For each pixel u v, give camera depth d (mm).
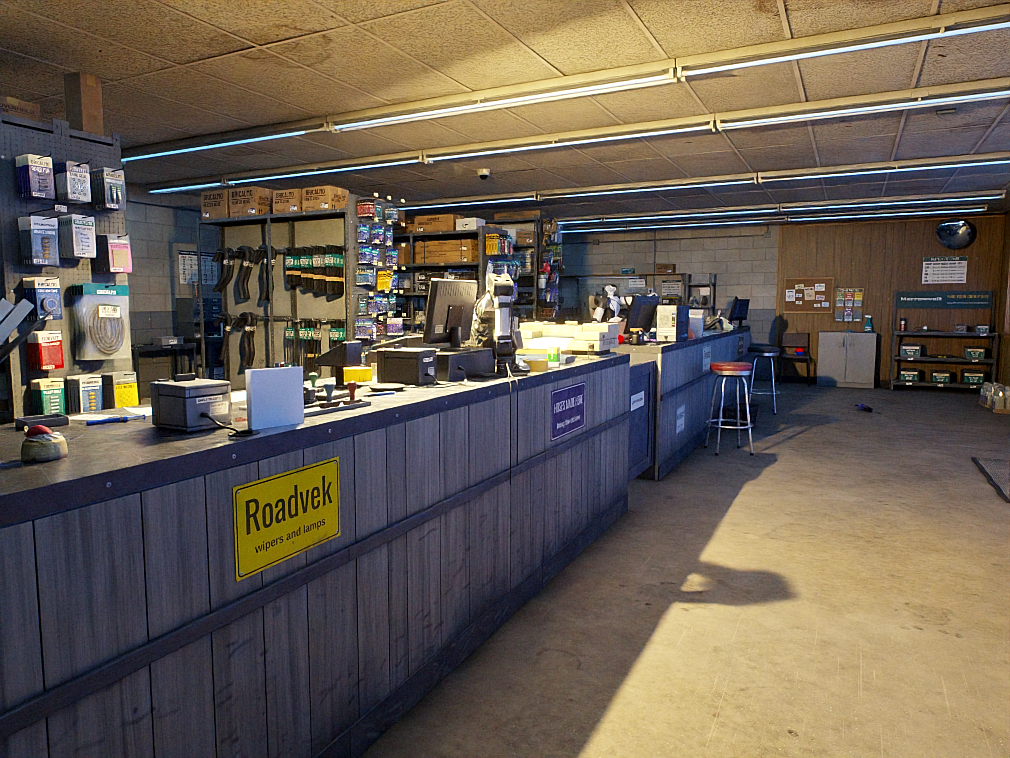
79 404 3419
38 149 3273
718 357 7189
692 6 3063
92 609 1263
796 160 6378
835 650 2601
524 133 5365
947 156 6186
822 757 1988
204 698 1497
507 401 2767
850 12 3130
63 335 3416
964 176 7176
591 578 3284
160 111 4734
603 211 9894
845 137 5497
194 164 6558
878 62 3776
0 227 3149
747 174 6974
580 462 3567
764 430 7119
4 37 3428
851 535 3892
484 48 3582
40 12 3135
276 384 1736
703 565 3447
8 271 3181
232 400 2208
